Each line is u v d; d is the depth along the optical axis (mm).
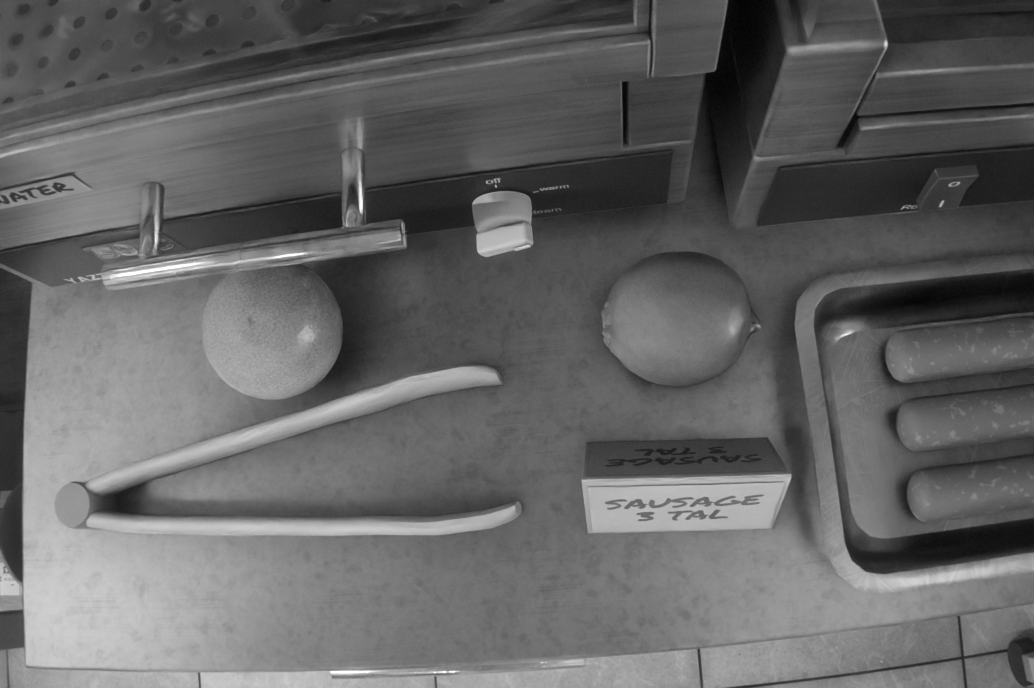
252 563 417
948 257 407
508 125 314
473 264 437
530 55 248
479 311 431
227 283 376
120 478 410
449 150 330
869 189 360
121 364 451
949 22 325
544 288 430
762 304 414
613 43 245
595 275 428
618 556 396
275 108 262
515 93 267
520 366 422
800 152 323
